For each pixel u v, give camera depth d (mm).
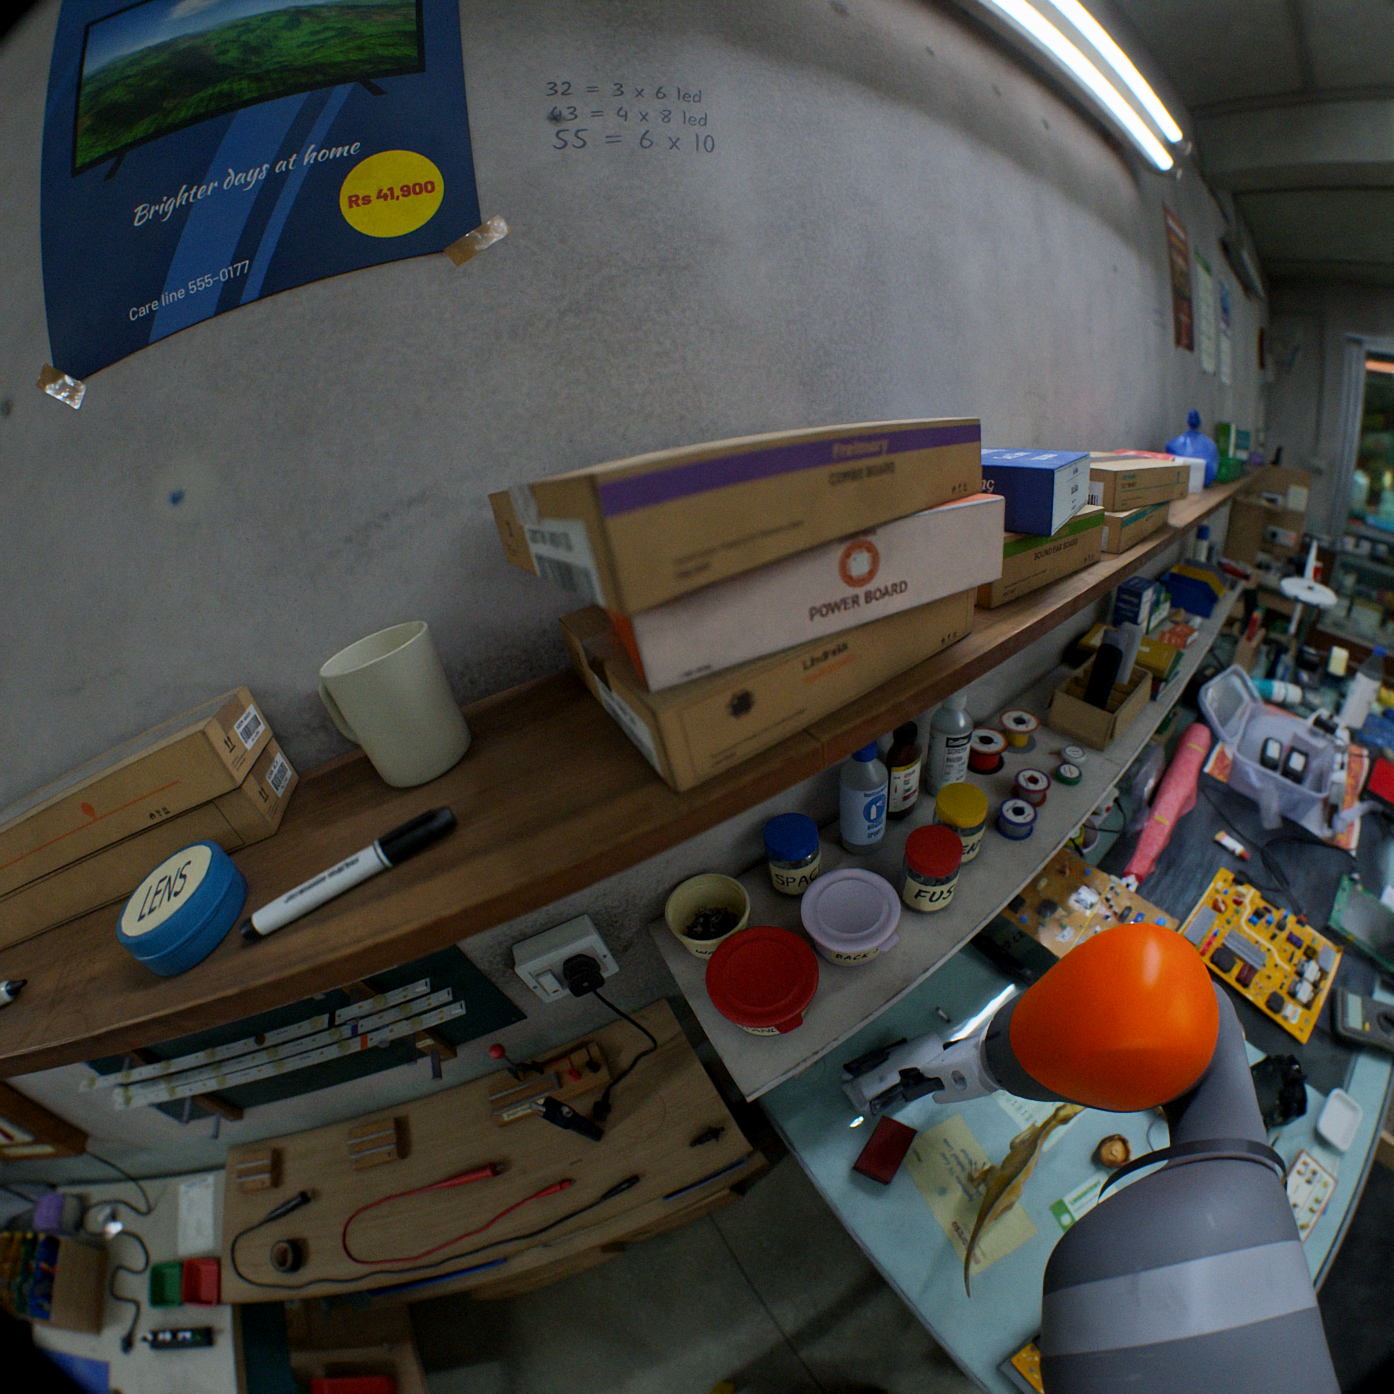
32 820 126
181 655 233
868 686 283
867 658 274
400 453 277
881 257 387
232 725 223
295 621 276
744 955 432
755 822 583
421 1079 475
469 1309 511
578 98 215
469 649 352
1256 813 666
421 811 246
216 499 218
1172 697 718
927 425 226
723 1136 443
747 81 254
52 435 126
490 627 355
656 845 221
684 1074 525
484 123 198
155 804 181
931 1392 300
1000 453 417
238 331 185
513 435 312
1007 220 440
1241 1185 74
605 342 315
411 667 248
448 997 415
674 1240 725
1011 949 649
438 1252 290
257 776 239
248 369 200
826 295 380
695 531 164
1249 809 682
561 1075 519
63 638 170
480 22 148
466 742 294
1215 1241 58
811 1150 453
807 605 237
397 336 245
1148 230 626
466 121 191
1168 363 827
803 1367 411
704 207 299
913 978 432
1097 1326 58
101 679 196
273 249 173
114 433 158
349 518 275
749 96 262
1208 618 932
